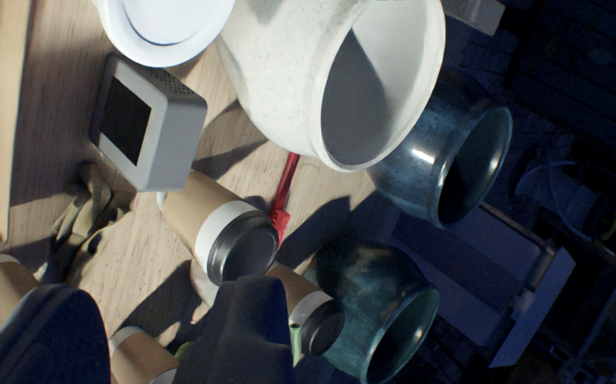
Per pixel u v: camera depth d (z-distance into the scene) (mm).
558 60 2825
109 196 446
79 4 376
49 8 362
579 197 3609
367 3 372
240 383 74
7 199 359
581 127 2773
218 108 514
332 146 488
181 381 77
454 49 759
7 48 336
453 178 718
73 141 423
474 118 576
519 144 3689
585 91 2746
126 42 305
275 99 406
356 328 671
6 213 363
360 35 525
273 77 398
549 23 2839
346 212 753
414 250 1945
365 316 669
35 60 372
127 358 522
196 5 330
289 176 615
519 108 3409
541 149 4087
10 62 334
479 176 694
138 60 317
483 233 1845
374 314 667
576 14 2742
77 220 430
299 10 383
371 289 676
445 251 1880
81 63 398
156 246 537
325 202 707
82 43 392
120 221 492
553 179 3725
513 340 1918
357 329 671
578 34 2745
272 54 393
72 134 419
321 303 615
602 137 2707
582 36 2478
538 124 3794
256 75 406
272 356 80
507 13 2665
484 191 687
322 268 722
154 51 322
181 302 600
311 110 389
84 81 407
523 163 3830
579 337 4592
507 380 3261
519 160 3817
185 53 337
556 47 2510
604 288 4405
